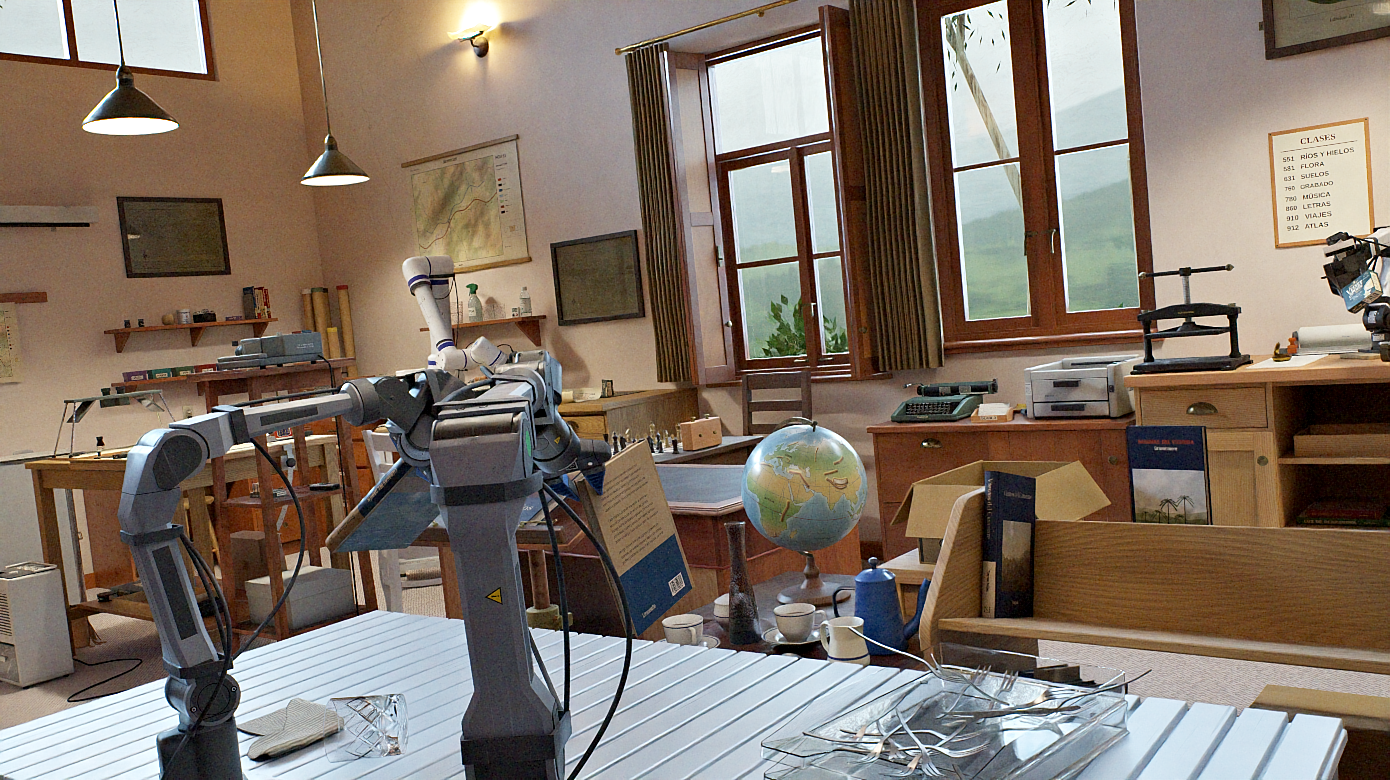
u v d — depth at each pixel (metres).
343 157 6.656
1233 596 1.831
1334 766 1.223
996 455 4.610
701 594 3.086
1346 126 4.195
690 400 6.179
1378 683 3.394
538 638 1.989
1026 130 5.057
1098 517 4.382
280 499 4.280
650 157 6.102
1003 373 5.130
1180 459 2.256
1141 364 4.122
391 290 7.761
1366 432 3.968
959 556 1.876
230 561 4.416
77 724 1.746
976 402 4.974
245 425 1.384
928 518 2.274
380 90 7.593
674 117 5.859
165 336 7.336
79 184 6.959
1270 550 1.806
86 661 5.167
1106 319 4.955
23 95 6.733
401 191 7.578
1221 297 4.533
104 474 4.809
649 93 6.068
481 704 1.029
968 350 5.195
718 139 6.197
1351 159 4.197
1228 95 4.434
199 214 7.531
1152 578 1.912
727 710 1.527
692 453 4.615
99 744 1.642
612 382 6.116
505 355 5.917
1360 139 4.172
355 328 8.059
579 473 2.540
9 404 6.620
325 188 8.090
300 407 1.433
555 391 1.386
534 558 2.550
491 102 6.956
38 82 6.799
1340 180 4.226
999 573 1.929
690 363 5.972
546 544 2.326
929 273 5.226
